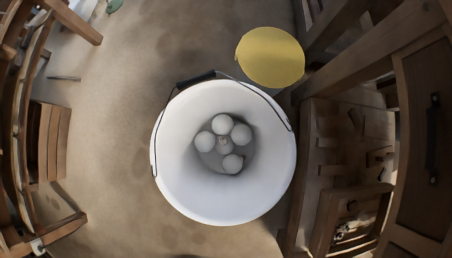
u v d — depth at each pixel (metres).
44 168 0.554
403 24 0.145
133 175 0.765
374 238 0.463
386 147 0.539
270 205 0.348
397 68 0.189
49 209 0.725
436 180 0.089
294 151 0.357
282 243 0.638
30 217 0.266
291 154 0.360
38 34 0.318
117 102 0.796
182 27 0.831
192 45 0.820
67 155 0.769
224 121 0.657
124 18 0.843
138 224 0.741
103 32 0.837
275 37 0.560
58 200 0.738
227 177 0.706
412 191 0.137
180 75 0.806
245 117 0.668
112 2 0.831
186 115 0.479
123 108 0.793
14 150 0.275
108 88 0.803
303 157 0.600
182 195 0.394
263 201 0.369
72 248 0.700
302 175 0.587
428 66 0.113
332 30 0.442
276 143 0.457
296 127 0.786
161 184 0.353
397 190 0.173
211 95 0.436
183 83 0.357
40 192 0.735
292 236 0.563
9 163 0.251
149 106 0.794
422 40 0.112
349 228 0.507
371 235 0.491
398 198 0.165
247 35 0.559
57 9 0.373
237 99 0.469
